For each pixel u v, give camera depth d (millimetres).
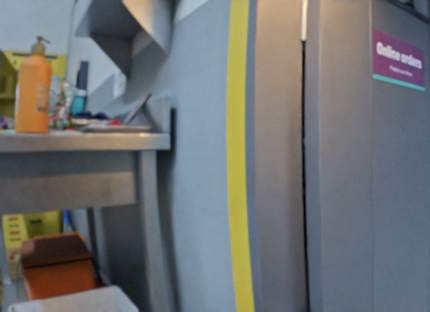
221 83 707
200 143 773
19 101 564
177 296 932
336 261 717
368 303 805
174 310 962
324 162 687
